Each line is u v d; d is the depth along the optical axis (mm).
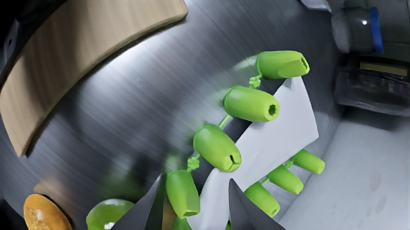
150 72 92
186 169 132
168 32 88
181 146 124
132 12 58
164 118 109
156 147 111
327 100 242
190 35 98
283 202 259
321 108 236
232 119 145
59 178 56
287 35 150
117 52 71
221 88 129
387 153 202
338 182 251
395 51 201
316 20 171
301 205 276
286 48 155
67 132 59
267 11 126
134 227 53
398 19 129
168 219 135
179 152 124
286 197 259
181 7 76
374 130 243
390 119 222
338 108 282
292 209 283
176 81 105
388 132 216
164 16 73
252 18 120
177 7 74
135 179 106
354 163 246
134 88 88
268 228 77
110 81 75
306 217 254
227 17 108
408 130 179
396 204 145
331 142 307
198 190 147
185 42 98
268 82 155
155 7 66
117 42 61
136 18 62
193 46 103
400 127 197
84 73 56
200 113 125
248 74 139
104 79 71
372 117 259
